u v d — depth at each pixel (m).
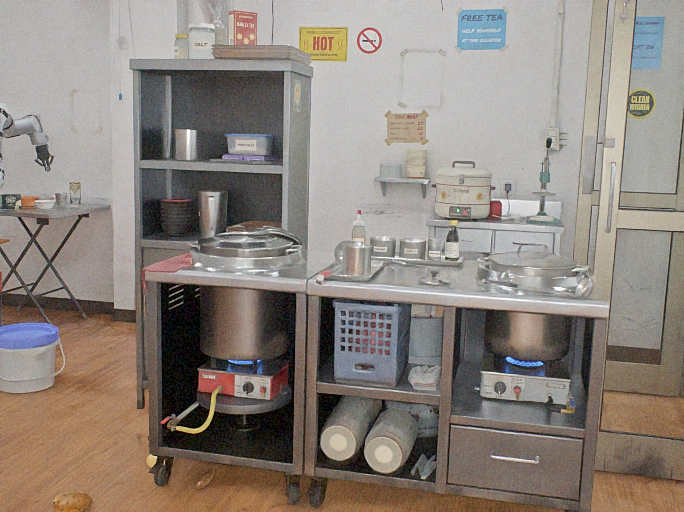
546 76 4.234
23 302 5.047
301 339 2.456
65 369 3.909
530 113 4.282
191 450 2.611
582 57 4.177
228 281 2.473
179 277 2.512
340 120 4.539
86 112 4.916
